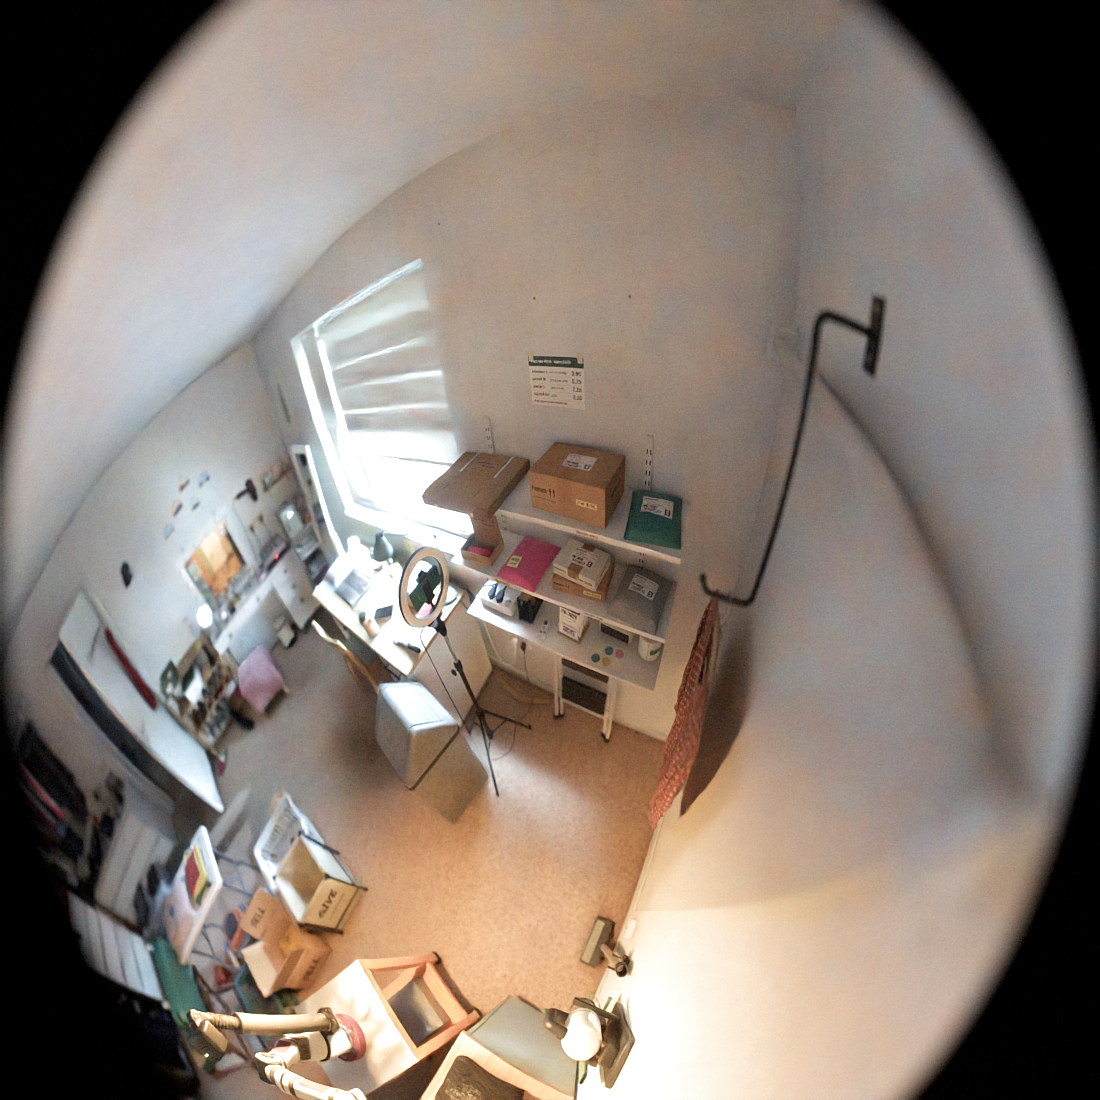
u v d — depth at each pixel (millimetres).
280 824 1448
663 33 176
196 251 286
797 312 536
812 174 278
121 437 671
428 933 1265
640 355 846
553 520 1026
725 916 346
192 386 1426
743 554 1011
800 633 372
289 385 1893
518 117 514
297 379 1787
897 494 149
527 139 577
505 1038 603
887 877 92
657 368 843
